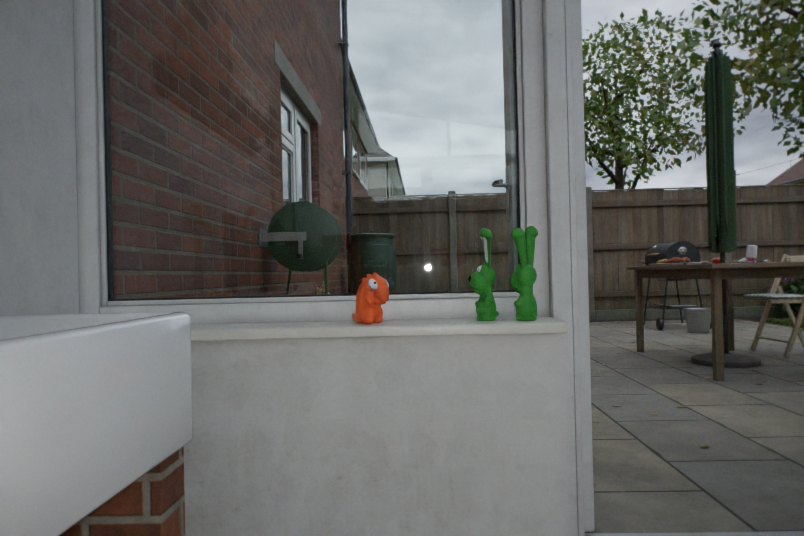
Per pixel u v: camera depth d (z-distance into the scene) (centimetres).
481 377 140.3
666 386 360.5
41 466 69.8
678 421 278.0
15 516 65.2
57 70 151.9
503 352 140.2
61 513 73.3
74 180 158.1
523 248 142.1
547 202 154.6
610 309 821.2
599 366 440.8
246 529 142.2
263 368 142.2
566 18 151.4
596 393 345.3
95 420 81.3
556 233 151.2
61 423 73.8
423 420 140.8
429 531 140.6
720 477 203.0
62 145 153.2
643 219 820.5
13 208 134.3
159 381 101.1
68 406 75.3
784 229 813.7
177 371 108.5
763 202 811.4
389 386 141.1
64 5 155.6
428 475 140.7
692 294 813.7
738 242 811.8
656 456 227.4
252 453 142.2
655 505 180.4
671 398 326.6
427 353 140.8
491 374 140.3
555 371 139.7
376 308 143.8
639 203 816.7
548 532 139.7
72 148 157.6
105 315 115.6
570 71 151.3
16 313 134.5
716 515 172.1
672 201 815.1
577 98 160.2
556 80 151.4
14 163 135.0
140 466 93.7
